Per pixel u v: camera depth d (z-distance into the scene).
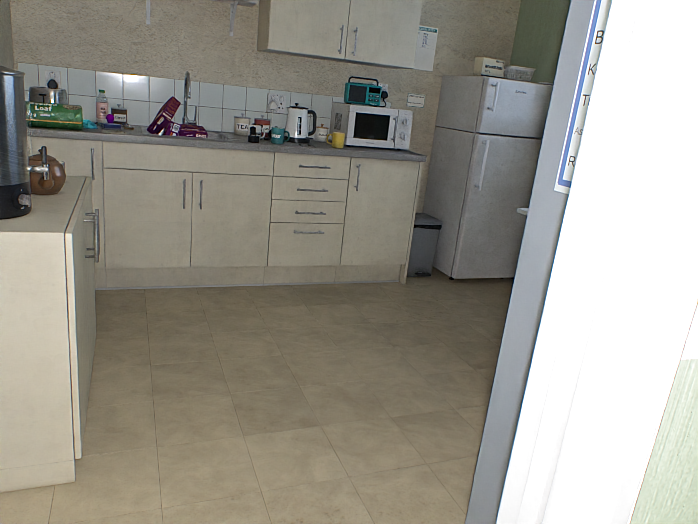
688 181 0.483
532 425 0.674
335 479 1.837
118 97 3.404
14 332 1.505
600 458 0.577
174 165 3.078
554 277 0.637
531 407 0.675
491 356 2.888
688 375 0.537
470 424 2.244
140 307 3.022
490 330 3.229
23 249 1.450
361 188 3.527
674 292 0.497
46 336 1.538
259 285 3.548
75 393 1.618
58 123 2.835
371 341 2.911
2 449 1.590
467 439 2.139
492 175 3.829
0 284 1.456
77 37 3.235
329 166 3.405
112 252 3.102
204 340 2.719
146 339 2.664
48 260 1.480
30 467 1.636
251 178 3.255
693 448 0.579
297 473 1.846
